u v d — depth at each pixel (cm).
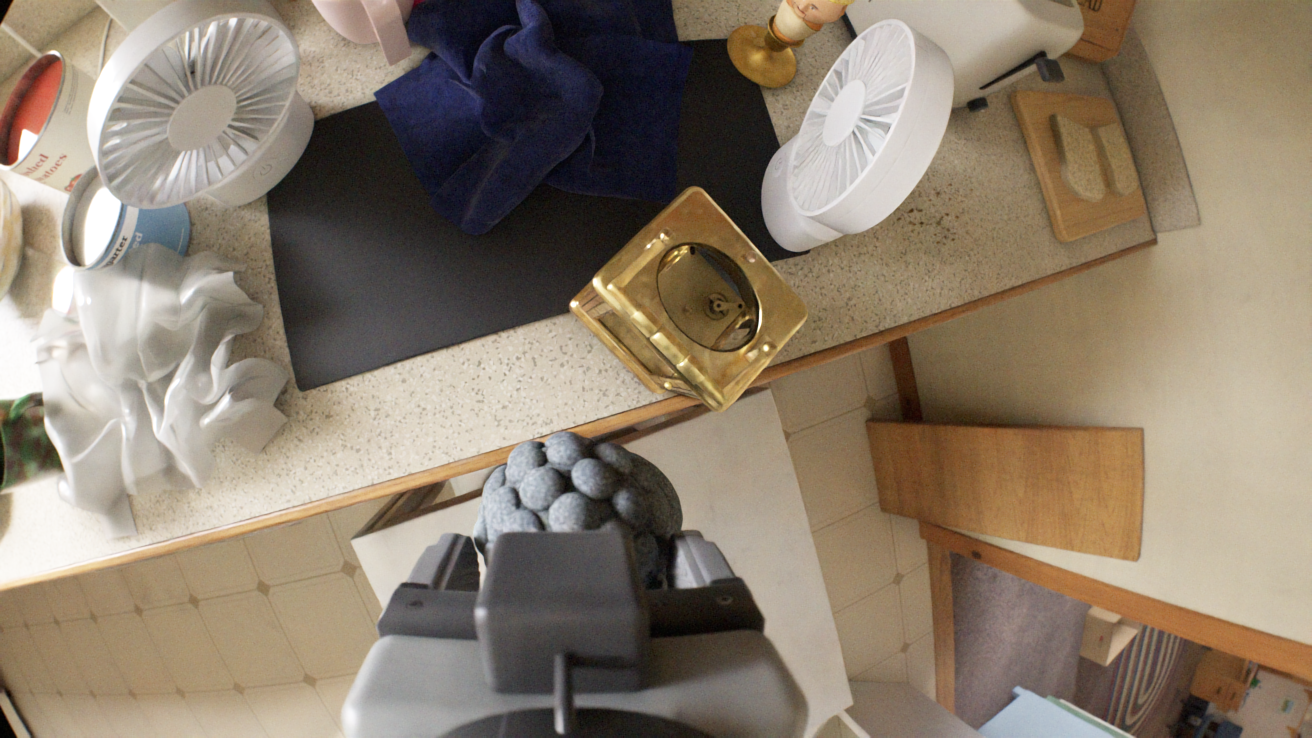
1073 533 89.9
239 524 30.6
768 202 39.9
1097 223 53.3
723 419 58.6
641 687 8.9
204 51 16.0
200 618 97.2
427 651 9.4
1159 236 62.3
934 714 131.8
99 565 25.2
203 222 29.5
